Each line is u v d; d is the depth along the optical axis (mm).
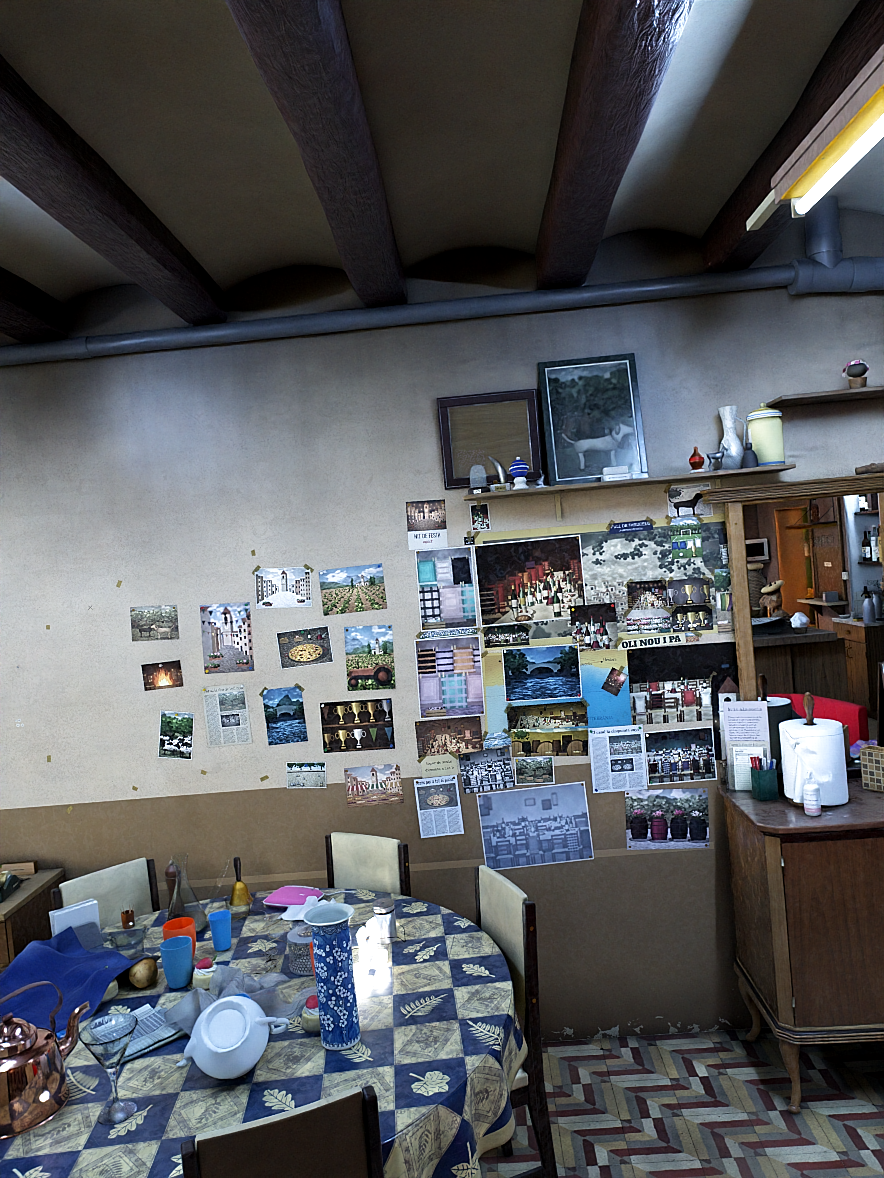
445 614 3231
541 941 3260
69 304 3251
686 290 3073
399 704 3251
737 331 3151
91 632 3291
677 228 3117
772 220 2631
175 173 2352
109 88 1921
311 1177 1533
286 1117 1507
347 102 1758
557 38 1855
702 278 3060
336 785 3272
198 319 3130
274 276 3215
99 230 2250
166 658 3283
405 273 3194
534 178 2551
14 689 3312
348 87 1720
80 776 3313
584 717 3222
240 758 3284
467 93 2114
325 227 2788
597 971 3255
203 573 3265
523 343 3185
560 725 3227
